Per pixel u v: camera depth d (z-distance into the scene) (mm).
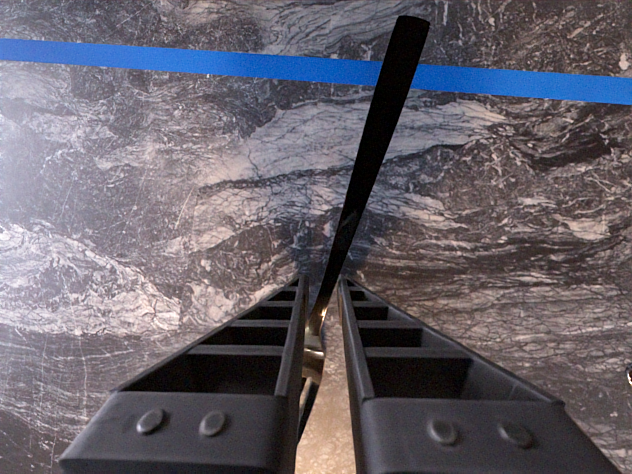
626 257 113
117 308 131
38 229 137
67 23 141
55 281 135
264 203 128
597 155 116
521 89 120
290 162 128
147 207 133
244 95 131
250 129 130
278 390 52
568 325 114
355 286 102
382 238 122
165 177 133
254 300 126
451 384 64
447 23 124
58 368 133
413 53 93
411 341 74
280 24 131
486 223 119
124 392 52
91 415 130
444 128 122
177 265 130
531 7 121
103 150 136
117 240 133
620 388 111
